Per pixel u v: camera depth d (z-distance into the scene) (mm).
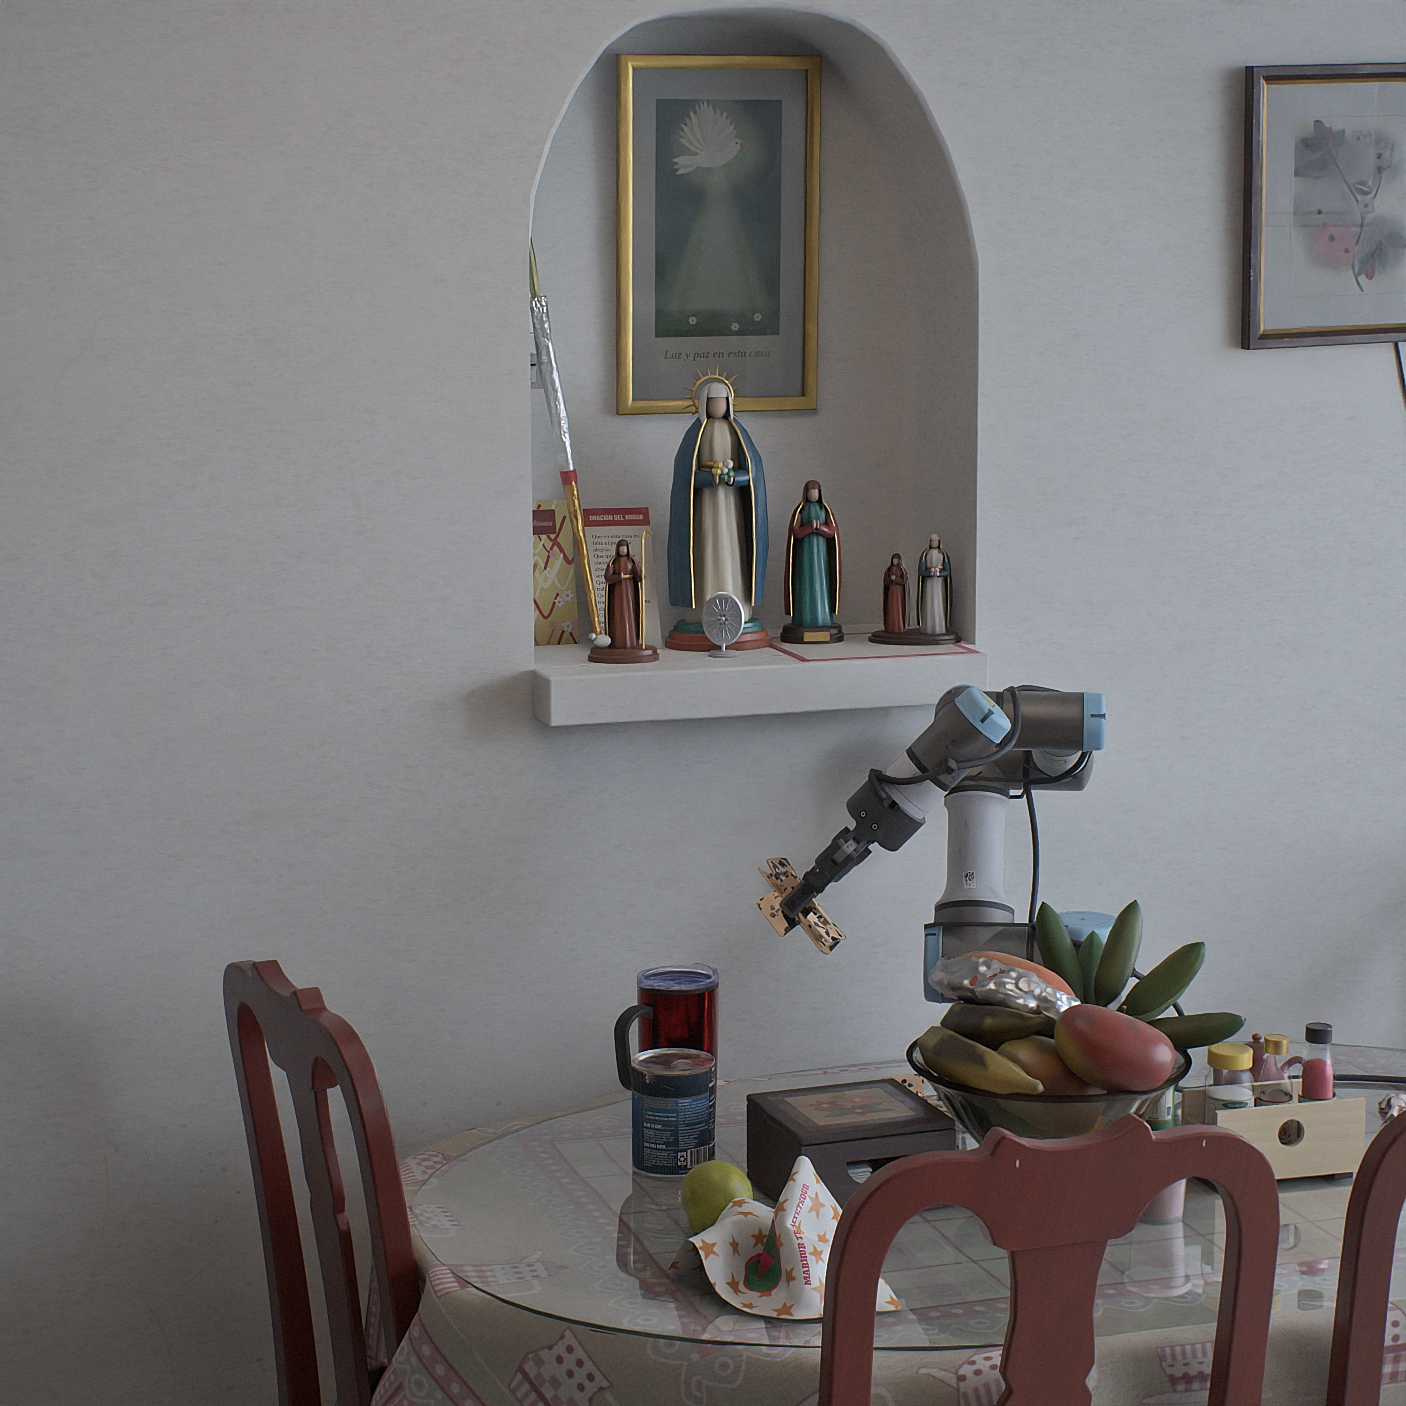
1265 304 3568
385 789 3346
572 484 3415
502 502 3336
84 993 3280
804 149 3570
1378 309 3615
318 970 3356
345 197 3231
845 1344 2513
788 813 3497
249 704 3285
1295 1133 3181
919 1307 2779
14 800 3224
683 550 3484
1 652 3196
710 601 3444
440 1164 3186
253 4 3170
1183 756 3641
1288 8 3530
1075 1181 2530
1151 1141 2540
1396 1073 3508
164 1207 3344
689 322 3568
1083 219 3493
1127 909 3165
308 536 3276
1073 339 3513
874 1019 3571
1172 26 3489
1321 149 3552
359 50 3211
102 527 3208
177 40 3153
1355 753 3712
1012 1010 3032
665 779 3445
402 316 3270
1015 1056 3006
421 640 3332
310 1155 3070
